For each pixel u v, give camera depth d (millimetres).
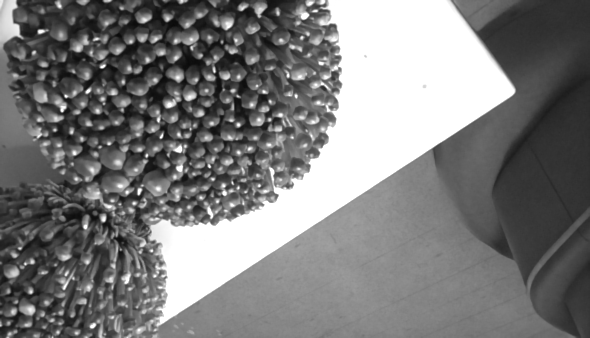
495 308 1442
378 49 304
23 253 287
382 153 343
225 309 1539
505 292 1406
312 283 1449
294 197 369
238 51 192
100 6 187
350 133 336
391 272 1401
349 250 1371
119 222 330
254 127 204
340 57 230
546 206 823
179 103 201
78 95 195
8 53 217
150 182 208
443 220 1290
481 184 1009
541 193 847
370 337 1552
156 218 250
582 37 863
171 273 421
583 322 727
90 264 306
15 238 278
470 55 301
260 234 390
